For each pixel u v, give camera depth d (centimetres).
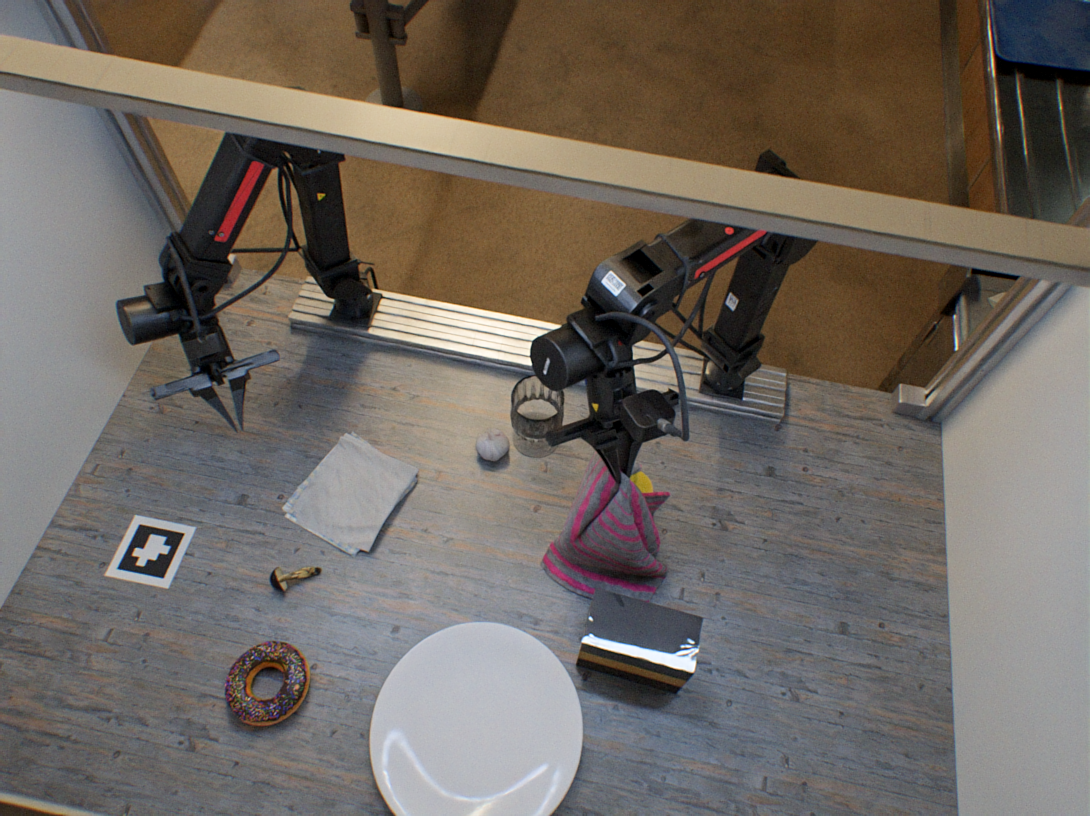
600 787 102.2
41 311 106.5
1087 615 84.7
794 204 50.9
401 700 104.7
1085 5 203.6
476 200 274.5
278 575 112.3
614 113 298.6
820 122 300.4
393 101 289.1
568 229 269.7
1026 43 195.4
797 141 294.9
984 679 102.3
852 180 286.1
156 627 109.9
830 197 51.3
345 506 118.2
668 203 51.4
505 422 127.6
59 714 104.1
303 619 111.1
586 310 85.2
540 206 274.3
